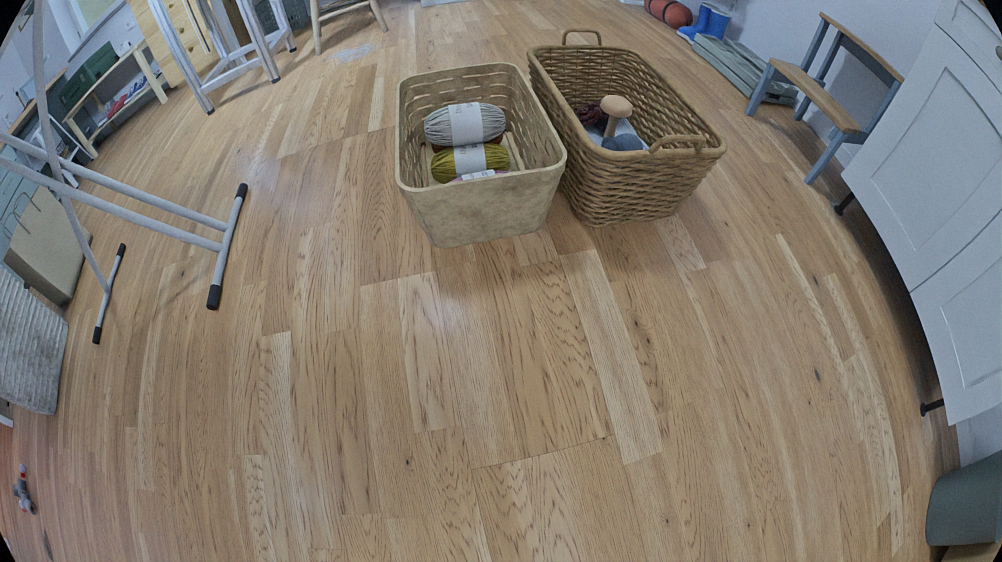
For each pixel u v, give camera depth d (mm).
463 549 377
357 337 523
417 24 1168
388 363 503
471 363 504
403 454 440
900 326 494
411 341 520
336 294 559
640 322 530
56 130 796
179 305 550
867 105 584
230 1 1018
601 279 568
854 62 556
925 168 307
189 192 729
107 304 550
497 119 579
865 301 535
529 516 400
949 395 266
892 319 506
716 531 365
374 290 562
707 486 402
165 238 649
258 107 919
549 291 558
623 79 683
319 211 652
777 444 418
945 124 205
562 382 489
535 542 381
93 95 922
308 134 793
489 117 572
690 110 526
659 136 637
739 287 558
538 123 555
